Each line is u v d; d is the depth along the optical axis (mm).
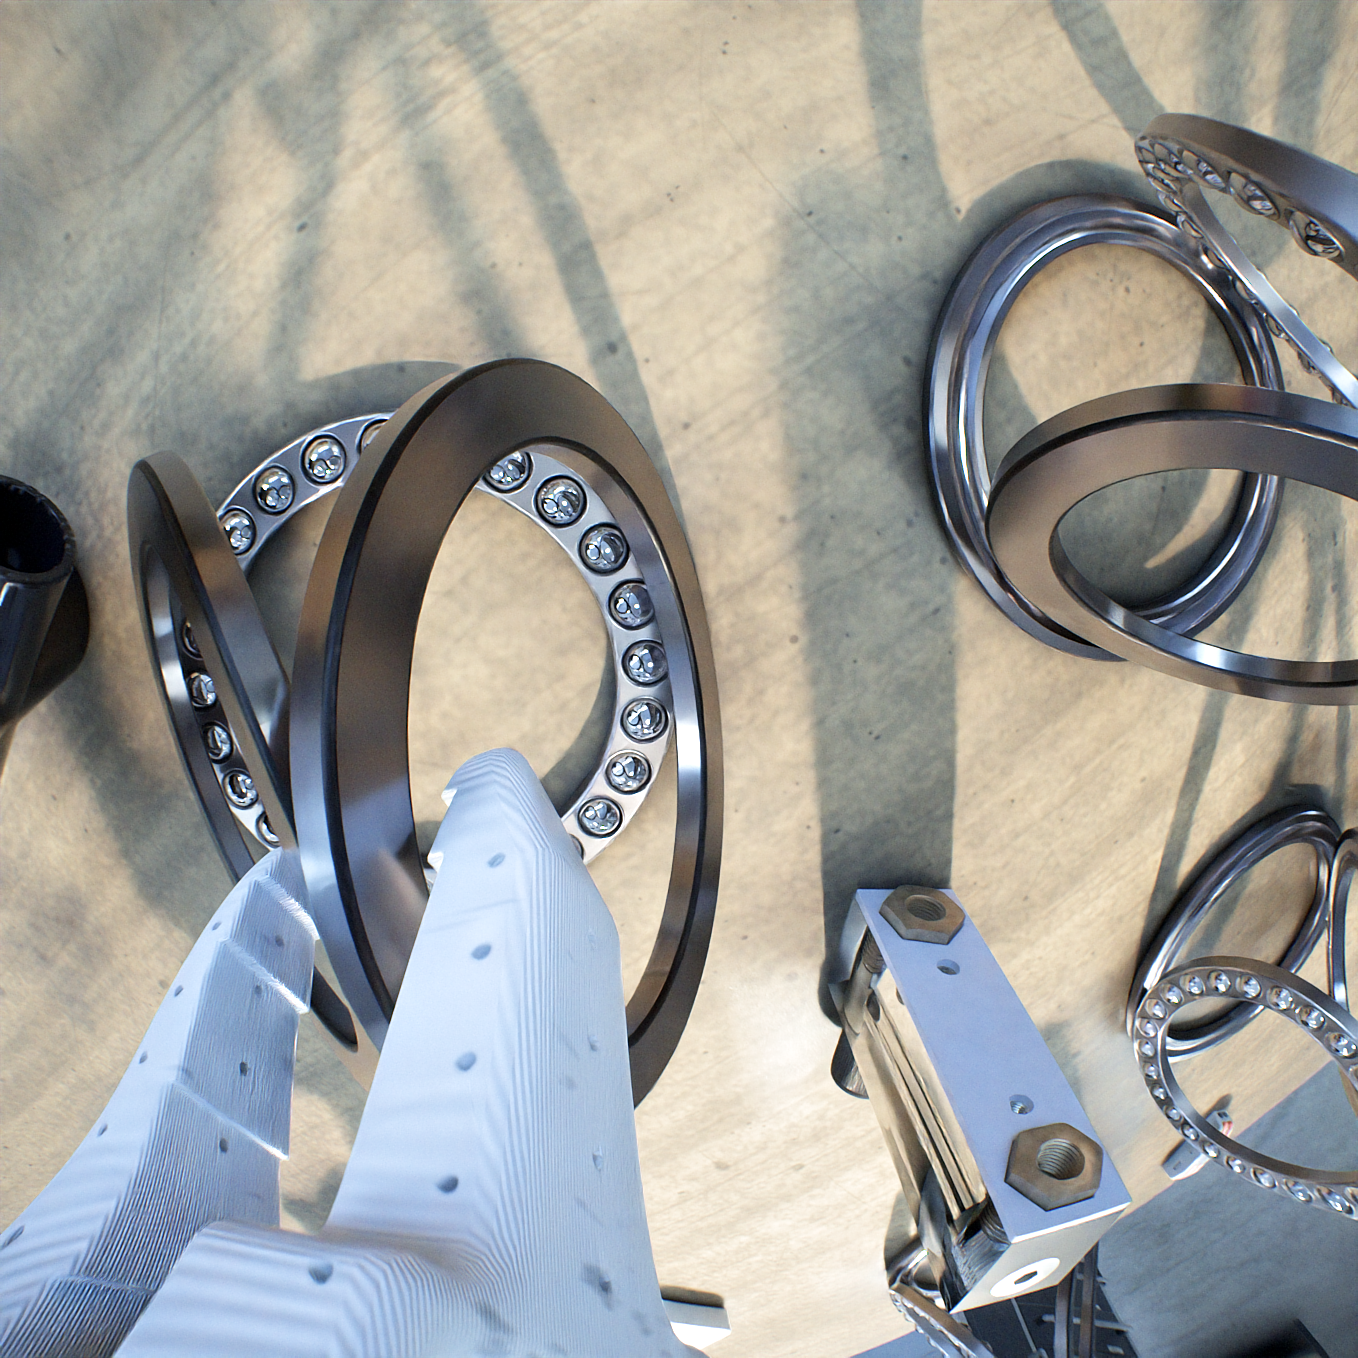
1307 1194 172
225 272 125
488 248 133
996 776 188
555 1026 55
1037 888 204
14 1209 224
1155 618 171
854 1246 269
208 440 138
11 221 112
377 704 72
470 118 122
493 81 119
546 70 119
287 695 74
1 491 108
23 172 109
